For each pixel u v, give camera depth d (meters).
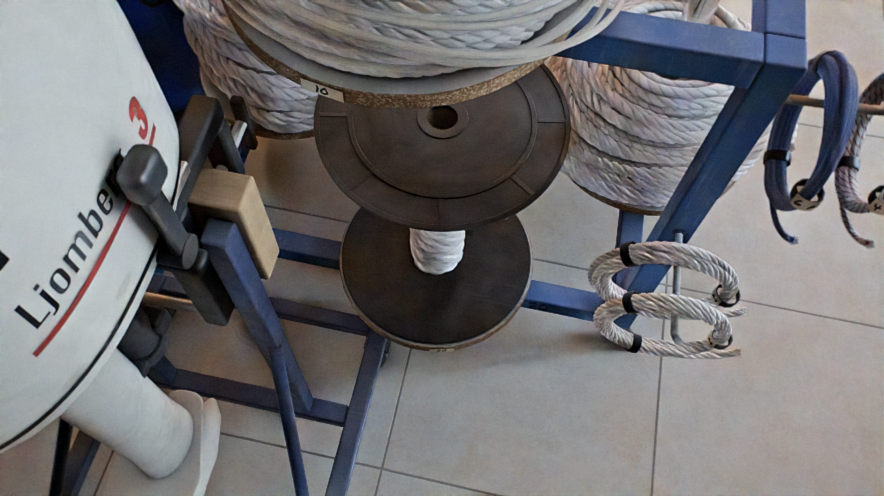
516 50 0.579
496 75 0.639
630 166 1.237
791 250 1.471
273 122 1.315
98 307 0.463
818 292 1.429
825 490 1.258
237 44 1.221
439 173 0.889
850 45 1.724
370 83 0.633
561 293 1.281
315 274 1.426
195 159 0.666
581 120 1.242
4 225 0.370
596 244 1.469
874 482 1.266
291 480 1.247
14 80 0.370
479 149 0.907
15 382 0.422
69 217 0.411
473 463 1.266
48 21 0.391
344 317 1.265
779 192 0.836
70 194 0.409
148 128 0.489
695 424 1.305
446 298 1.219
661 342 1.039
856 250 1.473
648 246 0.943
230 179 0.685
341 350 1.355
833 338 1.386
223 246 0.677
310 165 1.543
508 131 0.920
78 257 0.428
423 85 0.633
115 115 0.441
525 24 0.626
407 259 1.251
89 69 0.415
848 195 0.826
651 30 0.724
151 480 0.945
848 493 1.256
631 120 1.200
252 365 1.339
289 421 0.956
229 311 0.833
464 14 0.576
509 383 1.333
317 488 1.242
